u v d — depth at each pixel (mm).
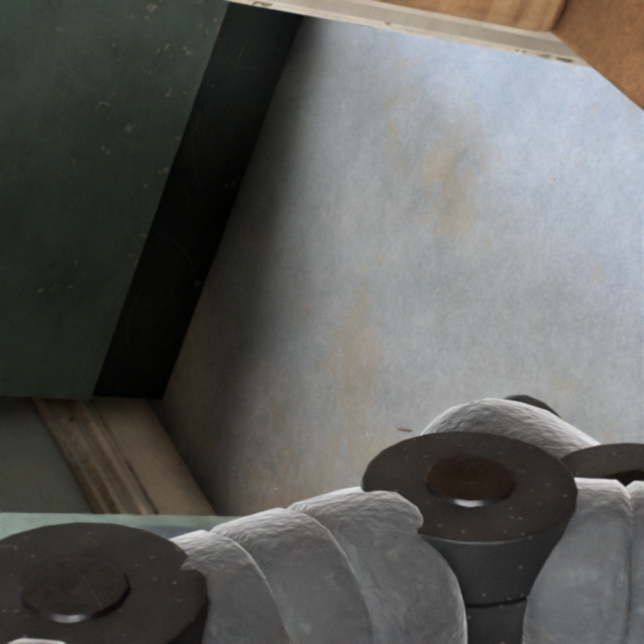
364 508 179
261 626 167
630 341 1612
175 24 2026
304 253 2066
